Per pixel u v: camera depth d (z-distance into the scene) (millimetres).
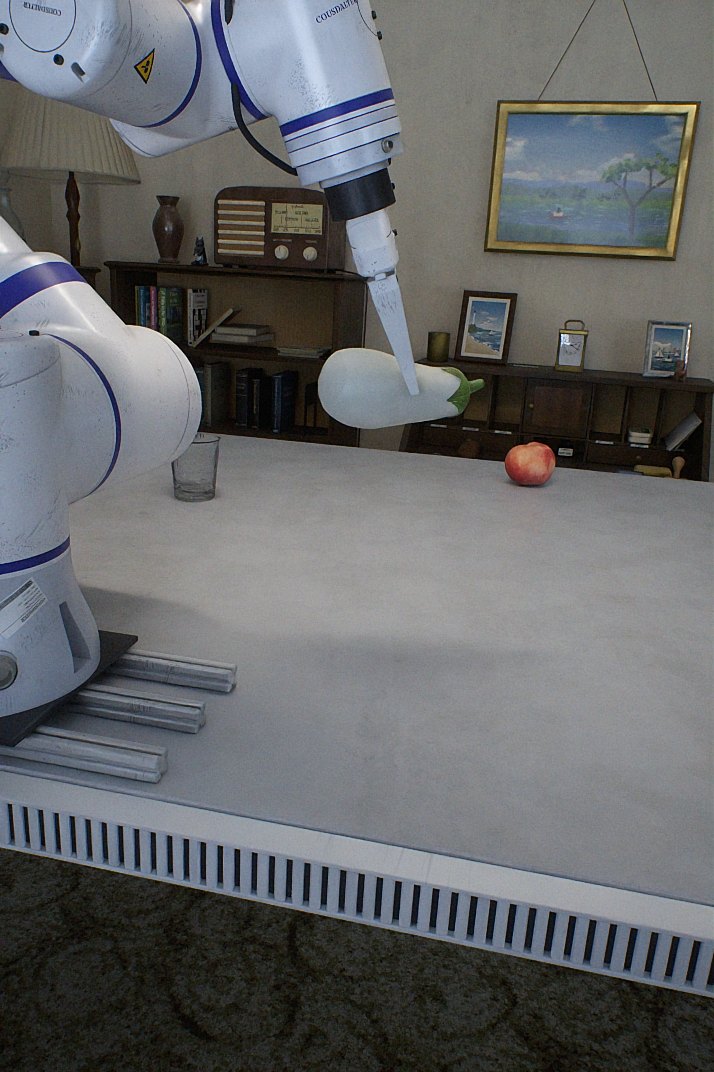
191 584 1011
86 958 1579
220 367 2777
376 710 744
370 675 808
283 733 699
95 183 2843
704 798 642
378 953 1628
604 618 979
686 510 1479
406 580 1064
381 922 559
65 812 592
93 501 1330
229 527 1238
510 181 2489
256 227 2498
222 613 932
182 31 615
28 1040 1408
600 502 1500
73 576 724
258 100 686
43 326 770
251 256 2526
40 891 1738
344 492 1470
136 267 2581
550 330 2605
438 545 1210
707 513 1467
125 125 707
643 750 704
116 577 1019
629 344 2556
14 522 638
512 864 560
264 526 1252
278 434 2695
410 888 547
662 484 1665
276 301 2779
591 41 2362
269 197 2466
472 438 2573
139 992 1512
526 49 2411
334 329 2482
